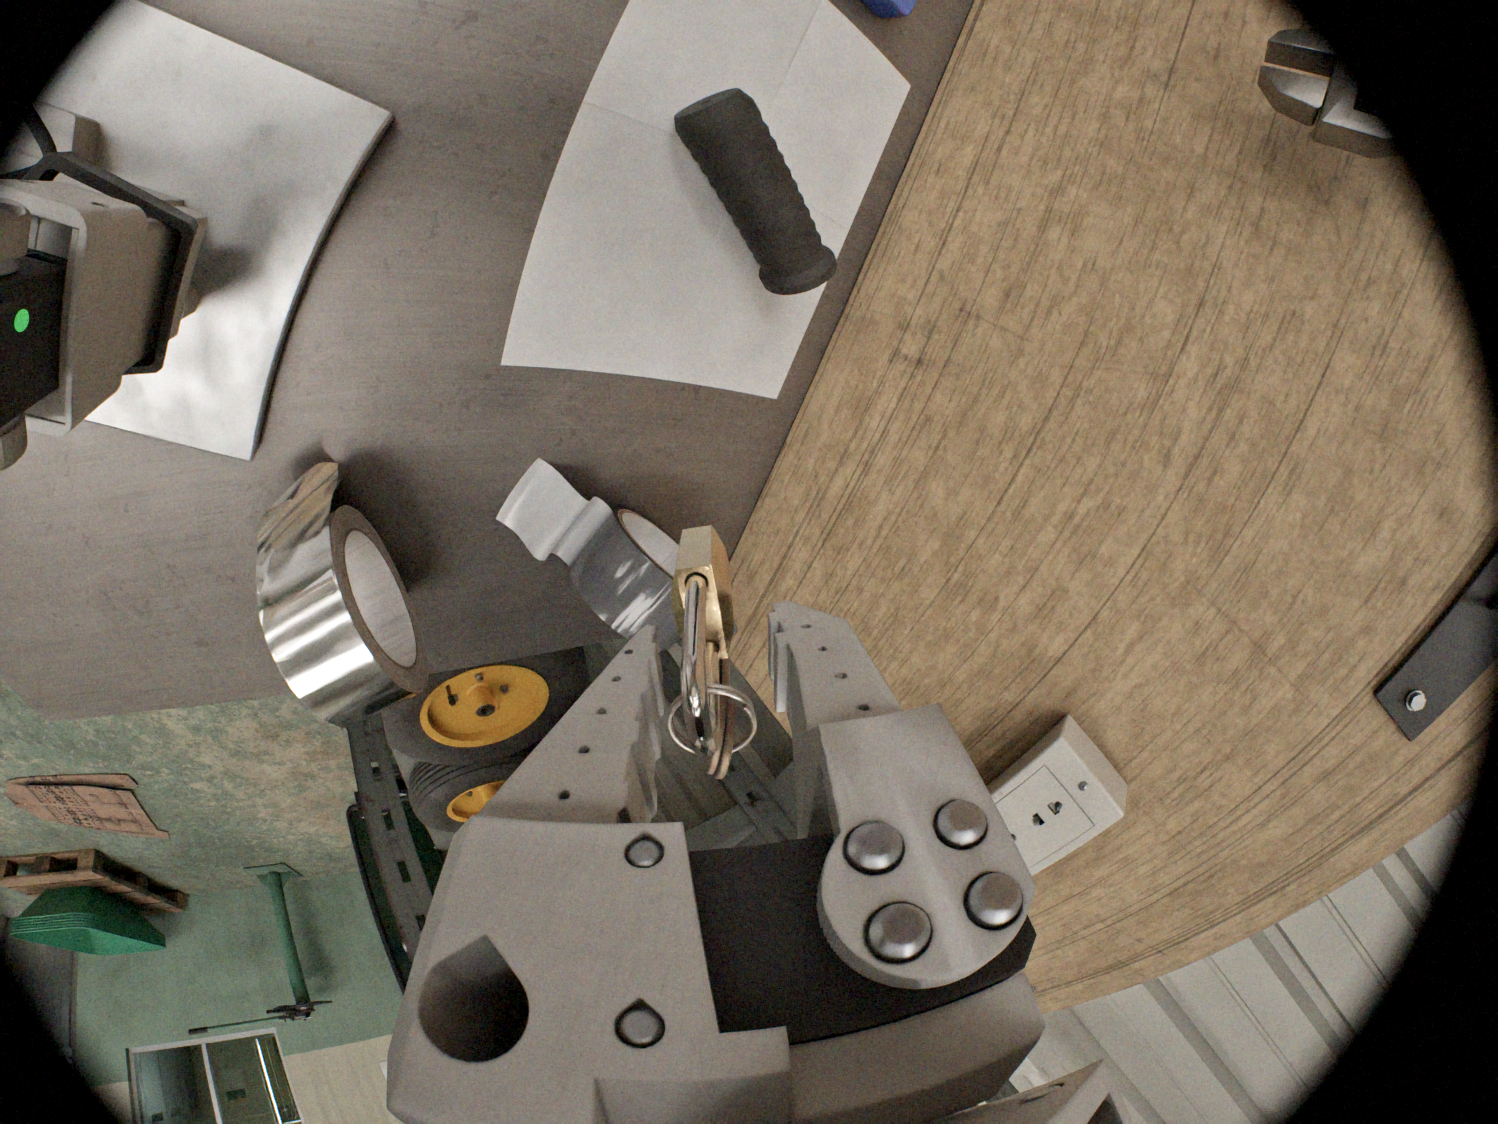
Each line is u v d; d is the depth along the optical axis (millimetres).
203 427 114
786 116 182
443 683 567
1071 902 186
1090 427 190
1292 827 72
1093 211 147
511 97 118
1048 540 222
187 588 149
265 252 94
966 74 167
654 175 183
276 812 1311
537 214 170
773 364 320
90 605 96
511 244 174
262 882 1517
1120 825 170
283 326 120
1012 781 211
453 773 741
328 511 163
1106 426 182
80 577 87
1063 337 192
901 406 294
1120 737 180
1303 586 87
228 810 1098
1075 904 183
